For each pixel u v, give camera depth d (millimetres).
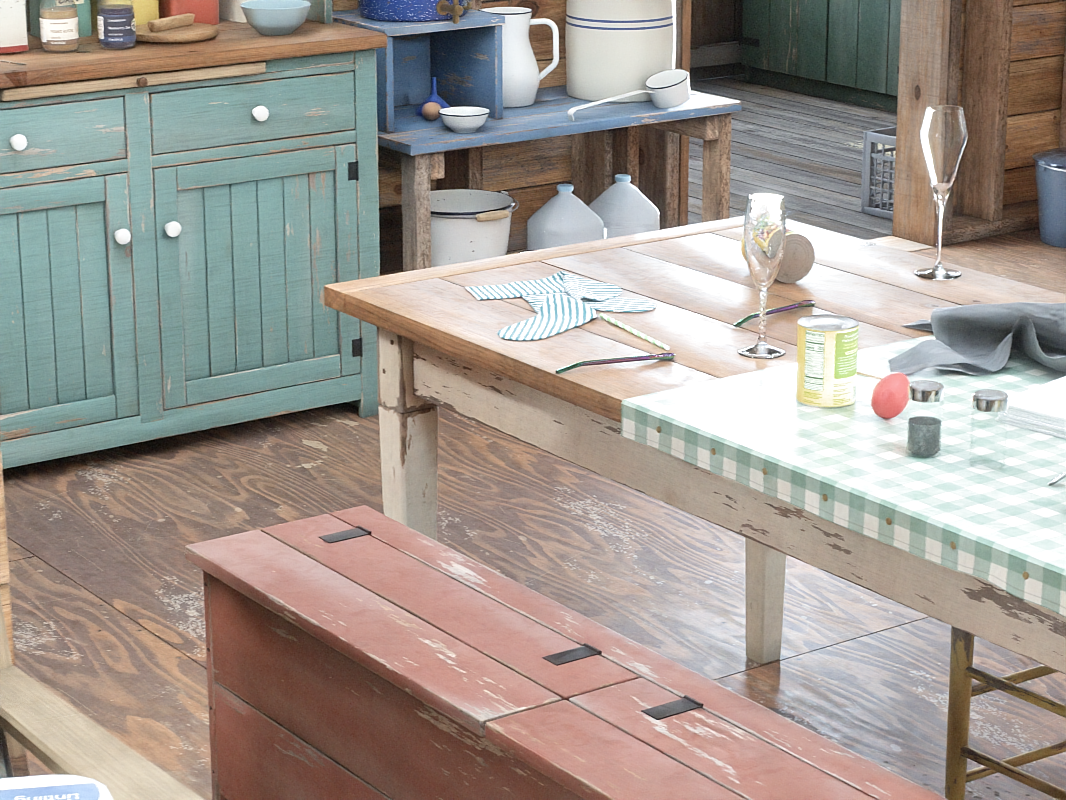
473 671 3148
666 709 3032
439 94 6114
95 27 5530
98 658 4363
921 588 2909
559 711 3030
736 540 4929
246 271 5446
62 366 5244
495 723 2997
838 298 3719
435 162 5699
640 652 3206
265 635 3482
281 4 5538
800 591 4665
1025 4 7493
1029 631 2776
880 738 4041
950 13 7121
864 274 3858
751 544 4290
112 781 2524
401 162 5718
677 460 3251
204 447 5502
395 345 3737
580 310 3606
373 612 3340
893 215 7405
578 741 2948
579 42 6140
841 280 3823
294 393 5583
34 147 5085
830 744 2939
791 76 9803
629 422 3213
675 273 3866
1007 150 7591
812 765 2888
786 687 4238
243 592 3461
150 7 5510
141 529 4995
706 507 3217
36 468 5364
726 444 3057
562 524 5020
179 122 5261
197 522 5034
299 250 5511
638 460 3321
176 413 5421
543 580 4721
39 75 5033
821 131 9014
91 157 5163
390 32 5704
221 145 5332
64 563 4812
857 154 8613
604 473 3389
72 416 5277
